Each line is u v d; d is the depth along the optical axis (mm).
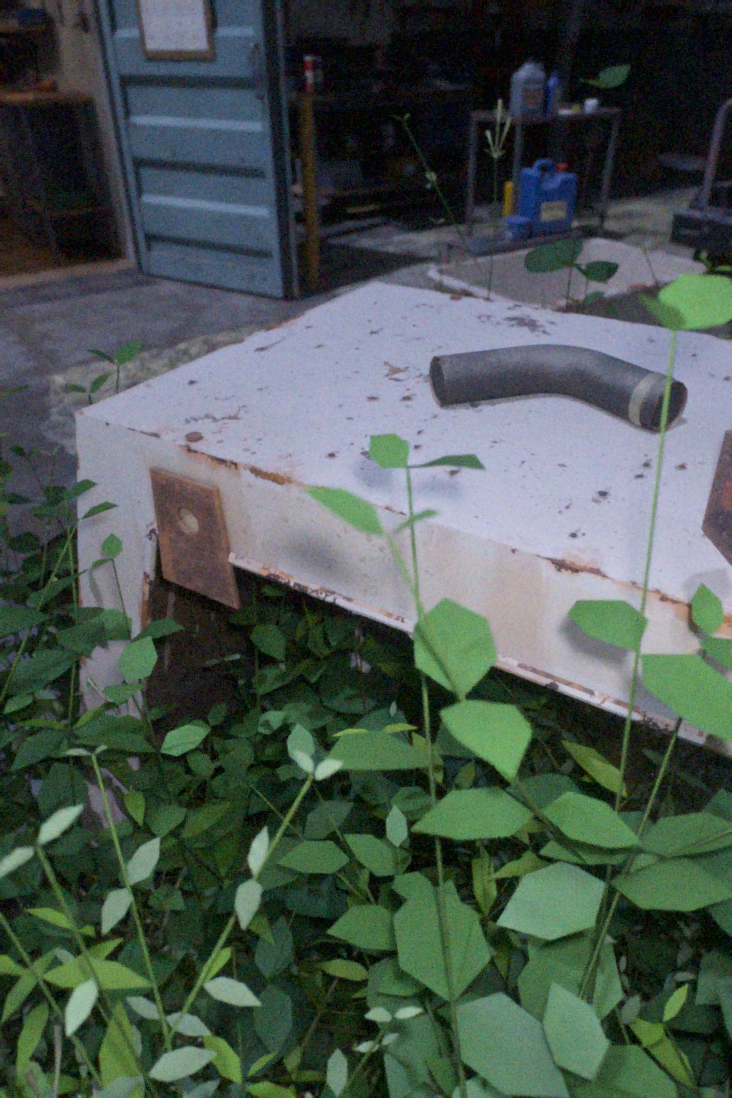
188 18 3978
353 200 6320
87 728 787
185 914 938
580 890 450
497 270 3280
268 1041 794
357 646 1268
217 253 4644
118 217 5228
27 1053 594
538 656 607
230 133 4172
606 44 8652
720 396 796
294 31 7672
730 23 7470
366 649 984
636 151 7853
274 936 860
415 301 1081
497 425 748
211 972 524
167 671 1263
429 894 512
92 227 5897
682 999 549
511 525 600
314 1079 916
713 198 4034
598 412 769
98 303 4522
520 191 3424
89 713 728
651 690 365
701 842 412
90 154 5416
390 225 6118
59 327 4173
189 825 864
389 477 666
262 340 958
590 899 446
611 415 762
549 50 9272
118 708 1049
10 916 1417
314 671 941
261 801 761
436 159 8967
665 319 318
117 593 911
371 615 681
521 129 4695
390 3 8030
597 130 8715
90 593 943
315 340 956
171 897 798
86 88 5017
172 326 4156
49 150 5455
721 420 749
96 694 1064
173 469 745
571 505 623
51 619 1169
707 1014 635
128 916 1402
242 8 3845
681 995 552
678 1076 568
